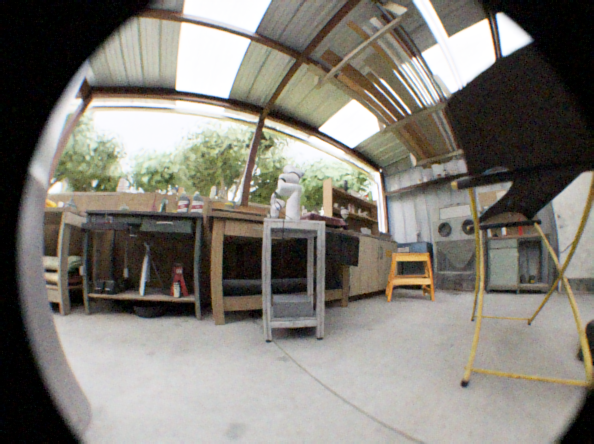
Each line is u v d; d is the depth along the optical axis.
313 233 1.150
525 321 0.542
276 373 0.593
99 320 0.423
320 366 0.674
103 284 0.550
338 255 1.626
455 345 0.654
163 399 0.247
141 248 1.074
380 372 0.586
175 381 0.357
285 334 1.052
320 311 0.996
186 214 1.010
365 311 1.636
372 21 0.384
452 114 0.189
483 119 0.182
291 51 0.938
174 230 0.974
